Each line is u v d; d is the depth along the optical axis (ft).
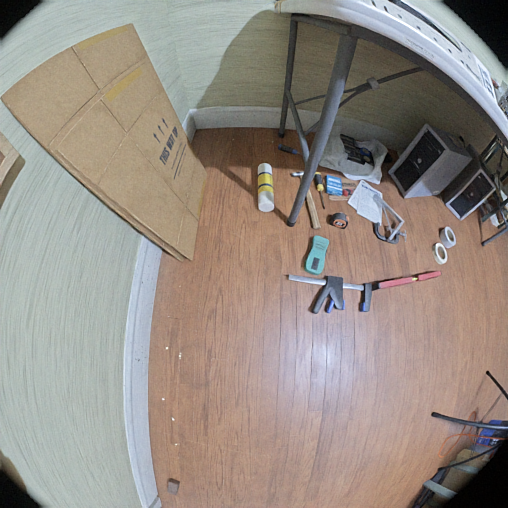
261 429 1.630
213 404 1.764
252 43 1.759
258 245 2.427
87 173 0.909
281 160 2.958
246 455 1.487
